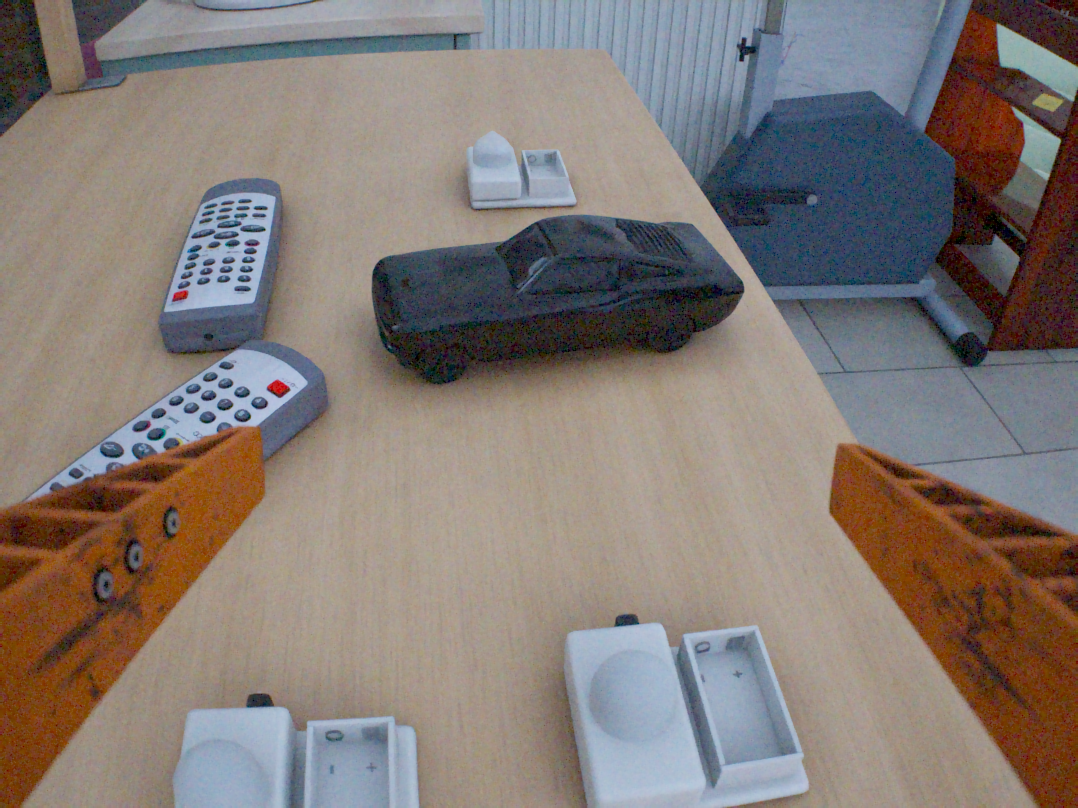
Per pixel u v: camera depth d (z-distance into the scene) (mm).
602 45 1770
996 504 102
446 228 511
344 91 714
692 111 1901
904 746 253
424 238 501
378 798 228
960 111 2001
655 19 1748
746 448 364
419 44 899
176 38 836
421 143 619
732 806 238
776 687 250
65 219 519
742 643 270
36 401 370
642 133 651
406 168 581
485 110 679
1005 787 239
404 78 745
